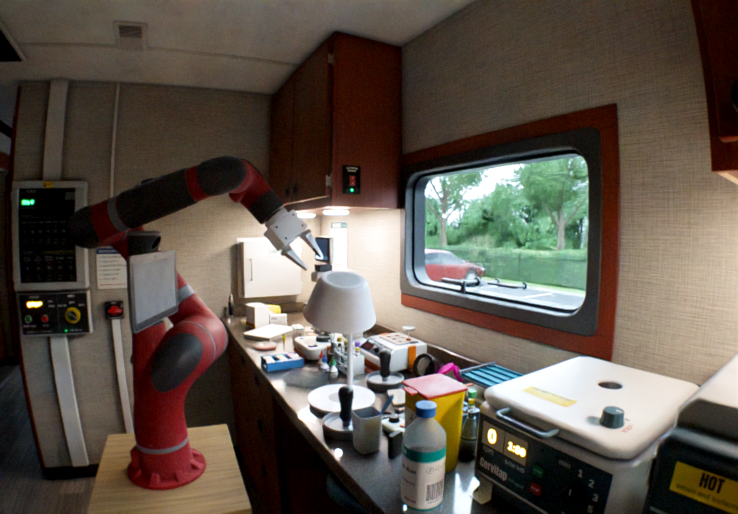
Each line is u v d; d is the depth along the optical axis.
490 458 0.660
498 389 0.687
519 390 0.677
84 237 0.842
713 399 0.300
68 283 1.689
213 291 2.166
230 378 2.229
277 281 2.236
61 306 1.705
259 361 1.451
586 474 0.489
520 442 0.601
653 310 0.792
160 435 0.833
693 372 0.702
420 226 1.674
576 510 0.496
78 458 1.753
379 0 1.260
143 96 1.906
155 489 0.800
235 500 0.807
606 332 0.894
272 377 1.292
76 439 1.753
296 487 1.407
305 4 1.276
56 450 1.724
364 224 1.973
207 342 0.919
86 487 1.714
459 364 1.356
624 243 0.857
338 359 1.405
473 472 0.748
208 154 2.109
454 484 0.710
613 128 0.857
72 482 1.725
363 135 1.574
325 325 1.010
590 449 0.490
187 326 0.912
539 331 1.078
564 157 1.066
